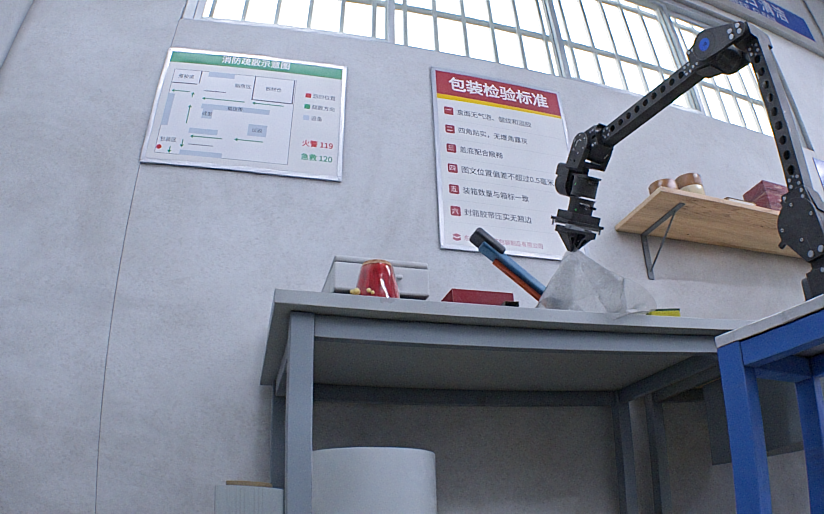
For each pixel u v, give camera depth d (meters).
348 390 1.491
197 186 1.681
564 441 1.674
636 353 1.186
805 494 1.831
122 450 1.336
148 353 1.455
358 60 2.035
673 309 1.234
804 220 0.765
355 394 1.492
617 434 1.653
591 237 1.341
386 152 1.907
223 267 1.608
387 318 1.054
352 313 1.027
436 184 1.909
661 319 1.175
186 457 1.379
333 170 1.818
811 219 0.754
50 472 1.252
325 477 1.110
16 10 1.648
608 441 1.710
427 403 1.534
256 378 1.514
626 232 2.053
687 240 2.120
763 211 1.924
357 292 1.084
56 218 1.516
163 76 1.788
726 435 1.430
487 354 1.280
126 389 1.401
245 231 1.669
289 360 0.972
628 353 1.181
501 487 1.569
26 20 1.739
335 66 1.986
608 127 1.269
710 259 2.128
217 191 1.693
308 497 0.889
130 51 1.803
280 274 1.647
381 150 1.904
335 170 1.820
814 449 0.801
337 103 1.925
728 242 2.144
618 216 2.072
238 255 1.634
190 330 1.513
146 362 1.444
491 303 1.182
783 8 3.330
